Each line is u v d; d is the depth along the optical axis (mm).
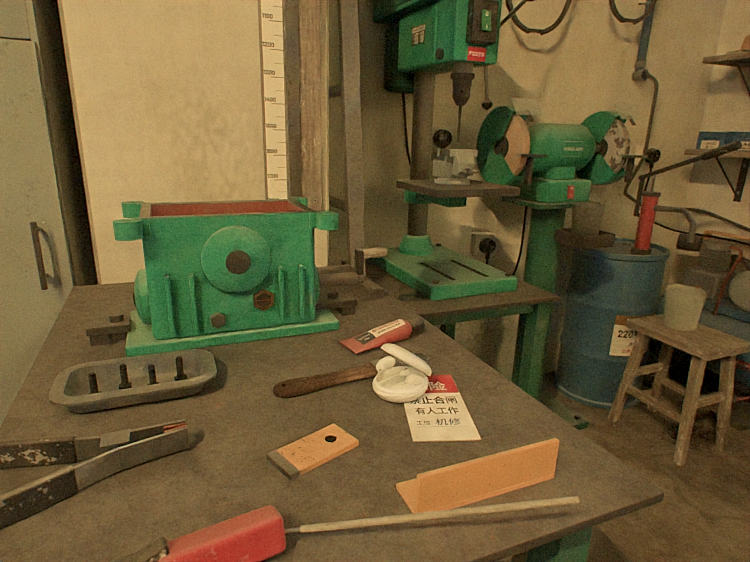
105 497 415
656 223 2084
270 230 692
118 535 377
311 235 719
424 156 1447
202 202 769
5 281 1032
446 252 1558
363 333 724
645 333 1702
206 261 656
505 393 598
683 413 1606
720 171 2114
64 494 407
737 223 2054
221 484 433
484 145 1582
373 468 459
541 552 493
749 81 1980
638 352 1756
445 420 535
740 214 2056
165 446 461
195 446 484
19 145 977
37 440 444
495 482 423
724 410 1662
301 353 690
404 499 419
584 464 472
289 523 392
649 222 1781
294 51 978
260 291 707
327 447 478
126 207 741
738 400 1956
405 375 589
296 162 1039
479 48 1176
